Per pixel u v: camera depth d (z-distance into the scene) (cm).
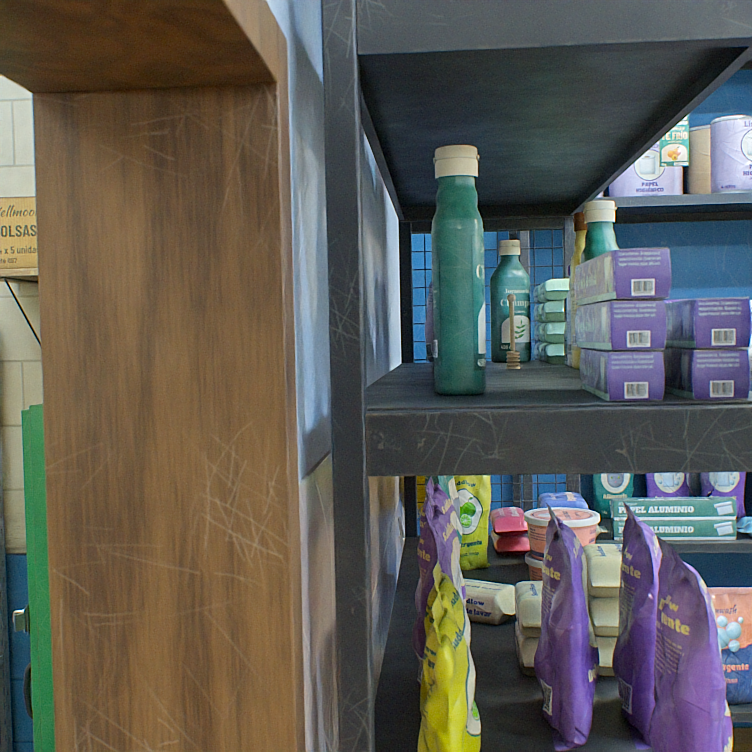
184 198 59.8
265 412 60.0
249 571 60.6
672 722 76.3
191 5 45.0
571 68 89.4
